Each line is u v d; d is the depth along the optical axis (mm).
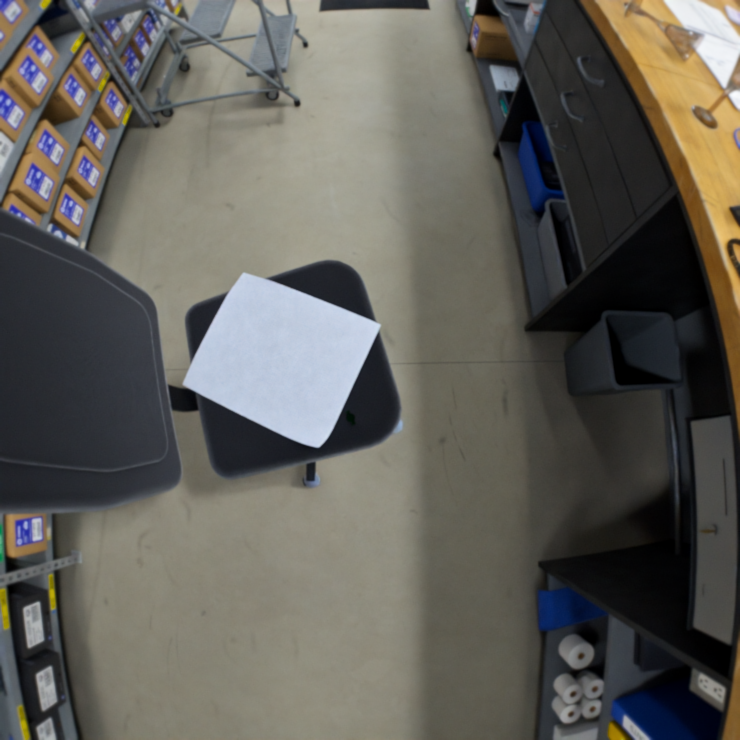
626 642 746
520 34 1105
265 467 787
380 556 1277
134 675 1171
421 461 1342
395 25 1851
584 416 1362
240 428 796
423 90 1709
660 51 569
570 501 1299
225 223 1554
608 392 1243
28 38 850
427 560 1271
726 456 497
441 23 1856
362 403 803
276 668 1190
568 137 927
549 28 880
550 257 1290
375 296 1468
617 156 723
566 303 1140
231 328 841
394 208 1550
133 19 1367
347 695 1166
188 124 1699
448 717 1138
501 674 1170
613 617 763
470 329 1437
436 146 1622
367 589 1253
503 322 1441
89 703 1131
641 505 1285
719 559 484
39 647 947
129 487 526
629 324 1137
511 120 1384
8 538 946
